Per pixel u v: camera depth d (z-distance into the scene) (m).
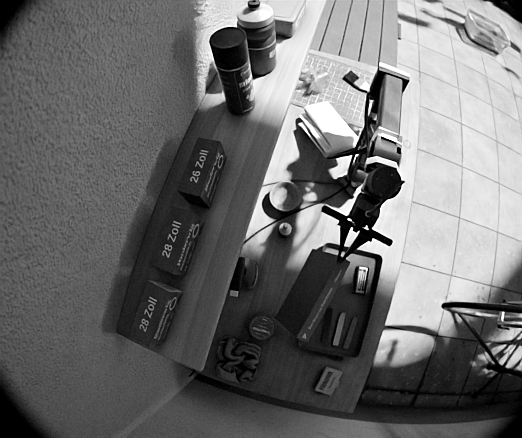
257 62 0.547
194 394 1.028
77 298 0.341
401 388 1.439
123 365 0.509
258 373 0.829
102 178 0.352
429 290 1.599
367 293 0.880
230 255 0.494
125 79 0.329
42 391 0.250
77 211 0.315
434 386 1.417
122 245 0.445
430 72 2.045
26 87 0.179
